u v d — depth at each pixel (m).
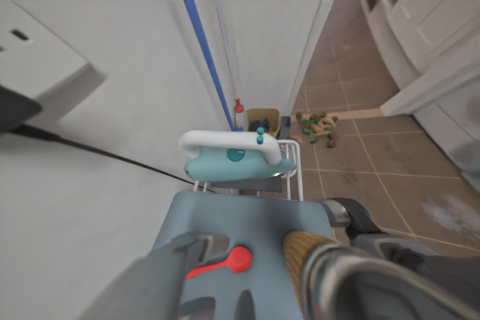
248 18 0.757
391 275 0.083
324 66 1.802
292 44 0.831
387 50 1.645
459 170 1.049
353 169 1.112
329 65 1.793
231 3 0.726
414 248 0.297
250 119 1.373
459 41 1.161
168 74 0.274
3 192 0.132
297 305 0.192
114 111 0.185
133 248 0.222
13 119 0.113
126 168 0.198
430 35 1.308
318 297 0.076
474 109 1.030
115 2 0.204
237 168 0.239
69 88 0.156
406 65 1.436
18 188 0.136
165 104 0.263
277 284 0.202
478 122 1.011
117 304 0.058
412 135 1.196
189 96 0.342
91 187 0.168
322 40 2.063
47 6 0.156
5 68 0.129
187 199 0.280
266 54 0.880
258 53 0.879
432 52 1.257
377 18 1.886
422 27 1.374
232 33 0.771
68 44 0.161
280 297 0.196
